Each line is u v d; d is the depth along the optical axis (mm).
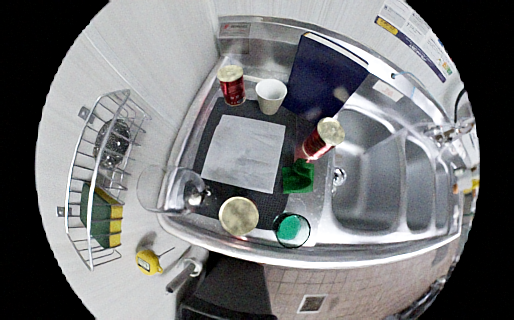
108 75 110
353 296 940
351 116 509
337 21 220
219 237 301
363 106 458
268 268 1083
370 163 633
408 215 529
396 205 393
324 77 244
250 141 382
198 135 395
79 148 97
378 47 232
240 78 315
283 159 375
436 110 255
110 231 102
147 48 160
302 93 323
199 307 397
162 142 322
